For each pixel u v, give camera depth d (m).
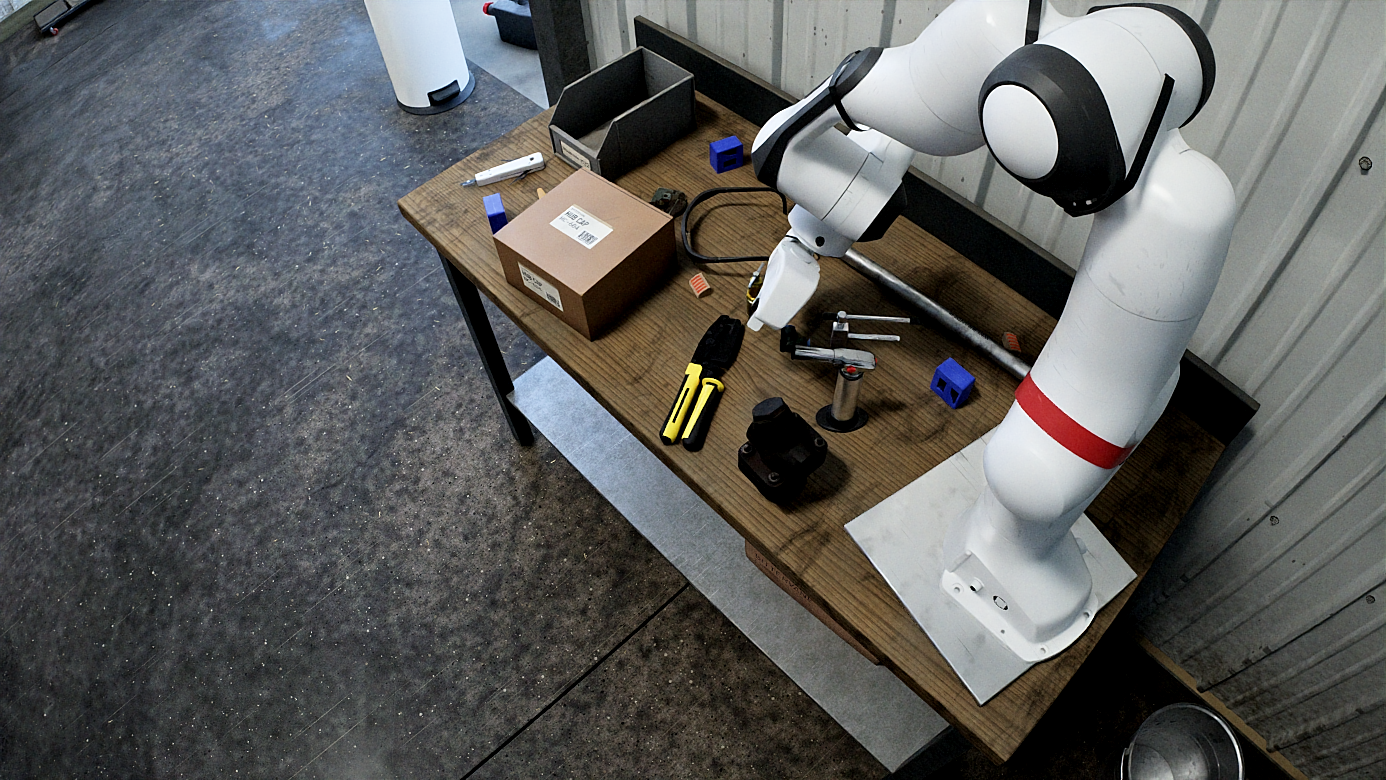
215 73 3.369
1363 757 1.222
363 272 2.551
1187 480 1.068
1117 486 1.072
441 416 2.225
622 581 1.939
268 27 3.561
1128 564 1.007
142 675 1.816
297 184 2.832
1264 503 1.141
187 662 1.839
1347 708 1.199
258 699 1.788
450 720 1.761
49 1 4.208
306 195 2.791
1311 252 0.871
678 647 1.842
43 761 1.666
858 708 1.519
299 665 1.838
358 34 3.414
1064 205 0.551
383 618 1.904
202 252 2.670
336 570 1.978
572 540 2.004
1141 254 0.531
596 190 1.284
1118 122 0.485
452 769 1.698
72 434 2.254
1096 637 0.956
